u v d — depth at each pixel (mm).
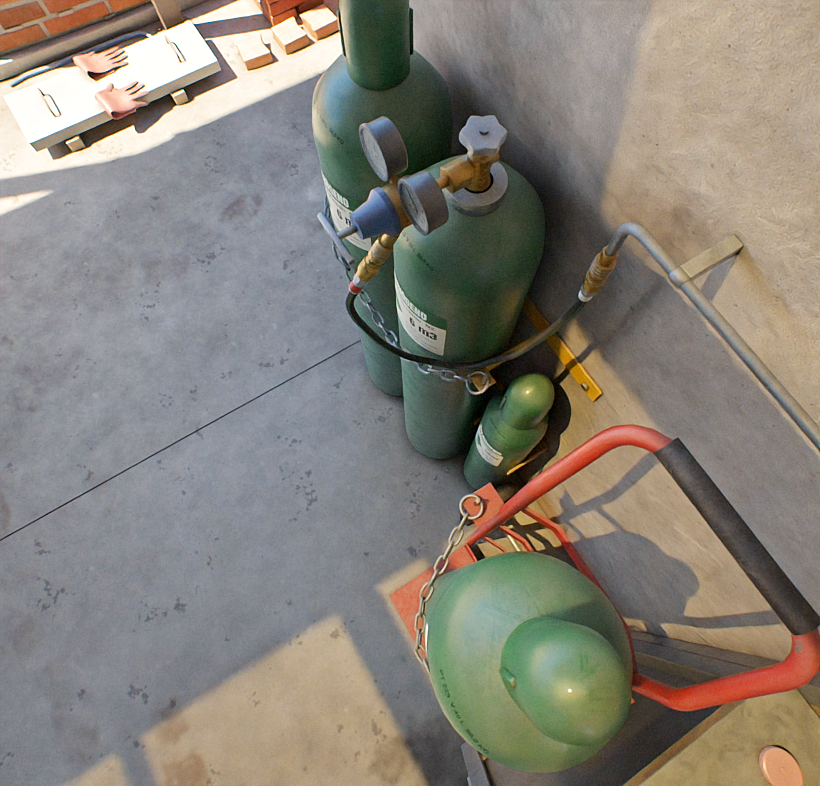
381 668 1691
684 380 807
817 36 438
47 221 2201
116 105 2240
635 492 1145
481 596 631
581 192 794
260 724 1641
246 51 2425
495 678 581
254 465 1890
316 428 1933
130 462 1892
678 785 867
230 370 2001
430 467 1889
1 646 1708
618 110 654
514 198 784
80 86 2296
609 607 644
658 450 645
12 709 1656
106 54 2338
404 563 1789
